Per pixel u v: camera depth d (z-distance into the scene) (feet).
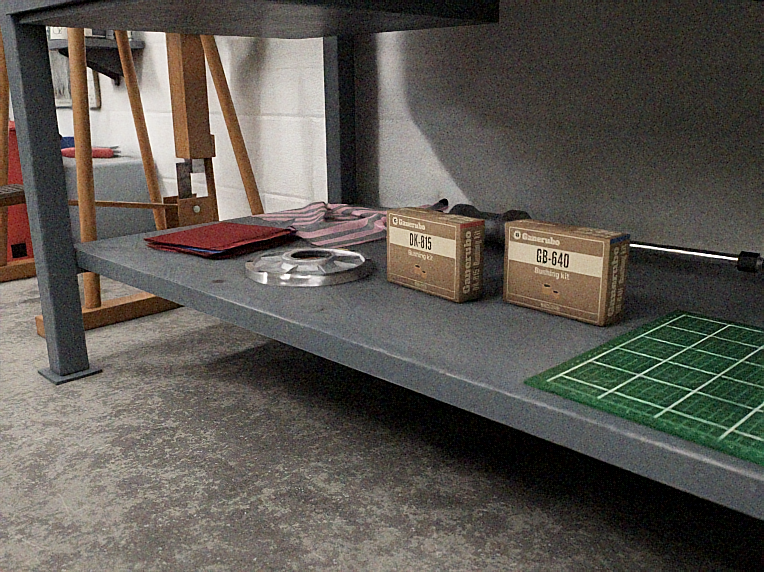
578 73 4.038
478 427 3.386
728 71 3.495
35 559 2.461
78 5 3.034
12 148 6.548
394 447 3.205
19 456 3.156
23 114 3.601
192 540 2.557
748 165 3.518
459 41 4.554
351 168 5.277
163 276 3.312
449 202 4.872
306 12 3.093
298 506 2.759
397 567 2.403
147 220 7.547
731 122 3.532
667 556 2.447
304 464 3.067
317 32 4.203
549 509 2.725
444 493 2.839
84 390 3.845
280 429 3.384
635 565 2.402
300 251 3.456
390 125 5.107
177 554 2.481
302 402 3.673
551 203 4.325
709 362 2.199
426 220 2.906
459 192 4.795
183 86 5.920
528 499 2.792
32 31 3.548
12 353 4.398
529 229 2.700
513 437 3.287
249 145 6.315
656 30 3.694
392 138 5.118
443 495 2.825
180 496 2.835
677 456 1.694
